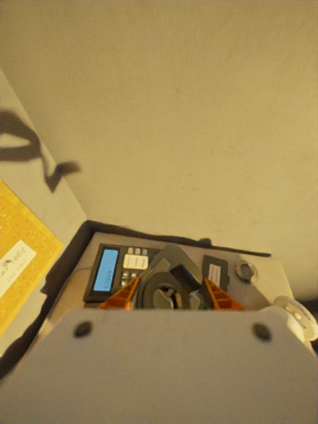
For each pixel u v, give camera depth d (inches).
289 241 17.59
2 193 10.01
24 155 11.53
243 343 2.03
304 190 12.47
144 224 19.50
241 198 14.06
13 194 10.67
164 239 21.46
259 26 6.80
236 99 8.82
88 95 9.80
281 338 2.10
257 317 2.47
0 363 11.81
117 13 7.14
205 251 19.68
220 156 11.44
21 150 11.27
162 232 20.23
